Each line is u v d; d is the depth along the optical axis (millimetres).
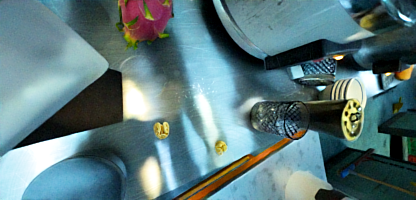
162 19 217
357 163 1683
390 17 155
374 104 2495
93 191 182
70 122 156
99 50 235
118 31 246
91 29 230
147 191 272
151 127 272
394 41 385
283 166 517
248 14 232
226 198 420
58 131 144
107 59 241
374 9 150
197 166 312
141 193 268
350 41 225
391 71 439
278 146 536
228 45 336
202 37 309
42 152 211
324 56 220
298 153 549
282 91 414
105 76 209
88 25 229
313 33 207
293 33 219
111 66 243
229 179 445
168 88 283
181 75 293
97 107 194
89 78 54
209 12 314
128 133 256
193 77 303
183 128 297
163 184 284
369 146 2458
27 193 158
